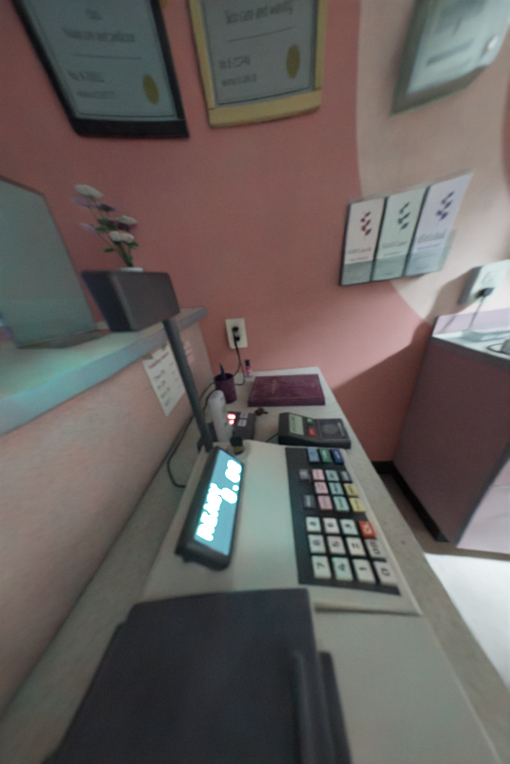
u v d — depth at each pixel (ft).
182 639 0.699
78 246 2.527
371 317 2.860
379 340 3.013
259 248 2.485
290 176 2.224
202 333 2.934
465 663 0.868
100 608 1.059
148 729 0.610
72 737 0.630
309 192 2.275
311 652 0.654
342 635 0.790
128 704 0.640
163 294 0.890
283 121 2.084
